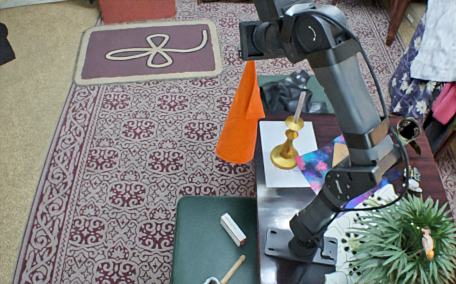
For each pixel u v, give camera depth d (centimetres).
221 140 96.8
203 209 117.9
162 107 198.6
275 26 58.0
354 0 278.7
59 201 161.5
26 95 200.8
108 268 144.8
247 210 118.4
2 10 254.6
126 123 190.8
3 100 197.8
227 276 103.2
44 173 169.8
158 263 147.7
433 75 151.8
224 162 179.4
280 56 68.2
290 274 88.6
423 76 158.5
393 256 76.9
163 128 190.0
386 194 103.5
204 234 112.5
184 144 184.6
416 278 78.6
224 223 111.6
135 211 161.2
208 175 174.5
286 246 91.9
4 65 216.0
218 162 179.2
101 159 176.6
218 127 192.2
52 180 167.8
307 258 90.1
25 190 164.1
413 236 88.1
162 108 198.2
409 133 107.1
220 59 223.5
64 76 211.1
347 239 94.7
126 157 178.2
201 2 262.2
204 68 217.9
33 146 179.6
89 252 148.2
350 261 85.1
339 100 53.0
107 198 164.2
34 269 141.3
